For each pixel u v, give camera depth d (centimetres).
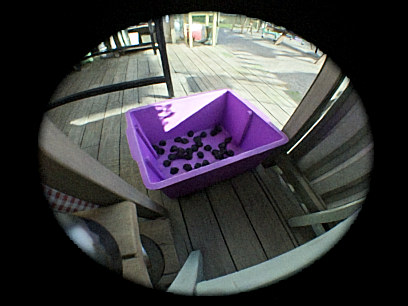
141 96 125.6
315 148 50.7
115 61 189.9
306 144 57.2
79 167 16.5
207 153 86.5
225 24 470.5
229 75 153.9
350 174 39.4
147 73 156.8
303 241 57.8
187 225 62.8
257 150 52.2
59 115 111.5
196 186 65.5
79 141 92.3
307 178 61.3
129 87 101.1
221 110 89.6
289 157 64.6
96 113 111.1
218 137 94.7
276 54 216.9
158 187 43.0
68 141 15.6
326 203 53.5
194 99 74.6
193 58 187.8
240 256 55.0
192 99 74.1
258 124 67.2
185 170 79.2
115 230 23.1
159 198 70.2
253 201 70.0
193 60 182.6
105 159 83.6
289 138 56.4
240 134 81.5
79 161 16.9
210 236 60.1
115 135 95.7
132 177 76.8
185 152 86.7
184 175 45.6
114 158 84.2
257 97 126.8
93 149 88.1
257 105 119.0
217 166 47.8
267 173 79.6
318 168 54.2
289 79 154.6
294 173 59.5
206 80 144.8
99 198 24.4
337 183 44.8
